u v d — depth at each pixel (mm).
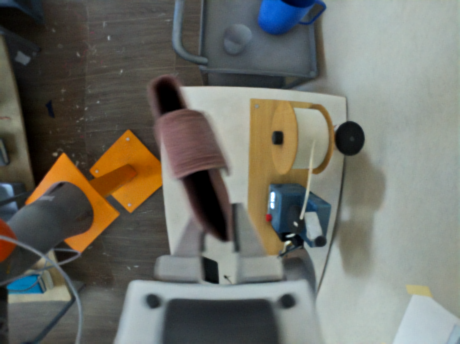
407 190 334
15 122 1009
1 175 1071
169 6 1131
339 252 572
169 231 547
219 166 74
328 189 569
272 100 487
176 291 62
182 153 69
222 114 494
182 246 90
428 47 263
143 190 1402
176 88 93
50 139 1242
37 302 1544
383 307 354
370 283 410
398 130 352
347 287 501
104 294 1592
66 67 1140
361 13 393
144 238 1497
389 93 362
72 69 1151
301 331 51
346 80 515
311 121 342
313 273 384
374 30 365
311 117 346
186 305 50
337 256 581
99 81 1204
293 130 334
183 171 70
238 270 85
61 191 595
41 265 1253
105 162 1327
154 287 62
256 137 503
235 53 588
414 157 315
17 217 454
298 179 539
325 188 567
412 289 294
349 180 545
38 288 1187
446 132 249
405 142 336
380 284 376
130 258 1525
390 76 349
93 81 1197
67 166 640
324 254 623
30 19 1045
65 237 558
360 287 444
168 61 1237
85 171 1333
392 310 331
